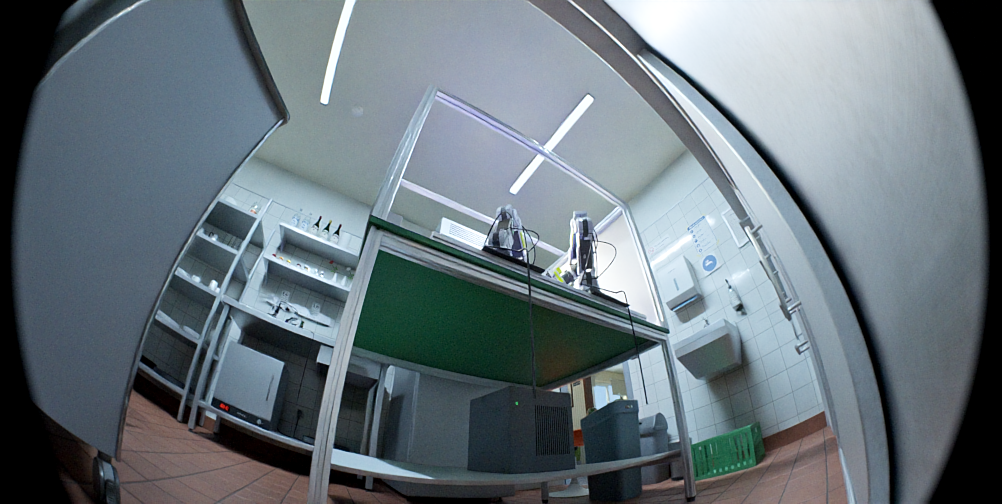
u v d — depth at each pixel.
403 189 2.896
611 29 0.385
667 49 0.281
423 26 1.718
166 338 1.192
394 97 2.140
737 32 0.085
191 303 1.465
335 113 2.195
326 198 2.764
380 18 1.635
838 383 0.148
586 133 2.397
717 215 1.970
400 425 1.664
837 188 0.077
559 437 0.953
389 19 1.650
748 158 0.207
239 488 0.496
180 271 1.261
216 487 0.394
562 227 3.312
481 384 1.661
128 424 0.282
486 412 1.040
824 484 0.255
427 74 2.010
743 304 1.582
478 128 2.391
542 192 2.927
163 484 0.199
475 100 2.193
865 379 0.071
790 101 0.082
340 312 2.299
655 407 1.931
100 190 0.122
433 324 1.098
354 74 1.948
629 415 1.423
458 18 1.689
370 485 1.303
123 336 0.159
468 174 2.766
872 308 0.072
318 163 2.587
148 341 1.053
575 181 2.808
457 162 2.659
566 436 0.969
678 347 1.642
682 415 0.962
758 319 1.444
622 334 1.185
